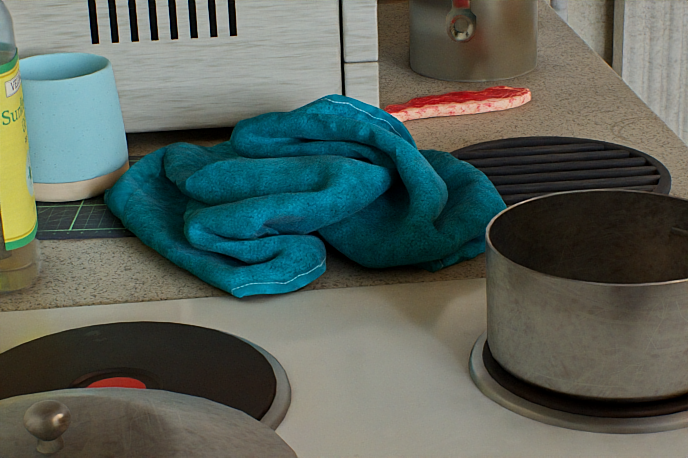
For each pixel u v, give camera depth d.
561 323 0.788
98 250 1.061
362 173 1.015
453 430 0.799
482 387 0.839
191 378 0.847
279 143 1.106
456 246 0.996
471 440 0.789
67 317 0.948
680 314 0.779
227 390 0.832
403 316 0.933
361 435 0.797
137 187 1.109
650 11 2.593
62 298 0.986
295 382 0.856
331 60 1.257
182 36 1.237
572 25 2.688
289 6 1.237
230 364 0.862
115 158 1.155
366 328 0.919
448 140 1.261
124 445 0.541
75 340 0.898
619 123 1.288
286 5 1.237
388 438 0.793
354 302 0.955
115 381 0.851
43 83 1.114
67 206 1.139
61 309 0.960
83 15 1.223
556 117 1.309
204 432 0.561
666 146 1.228
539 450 0.777
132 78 1.246
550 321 0.792
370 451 0.782
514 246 0.887
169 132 1.307
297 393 0.844
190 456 0.539
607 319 0.777
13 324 0.941
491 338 0.844
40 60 1.184
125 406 0.571
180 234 1.047
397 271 1.008
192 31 1.236
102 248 1.064
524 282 0.796
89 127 1.131
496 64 1.414
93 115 1.132
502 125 1.294
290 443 0.792
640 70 2.625
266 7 1.236
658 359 0.786
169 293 0.987
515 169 1.138
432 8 1.408
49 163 1.131
